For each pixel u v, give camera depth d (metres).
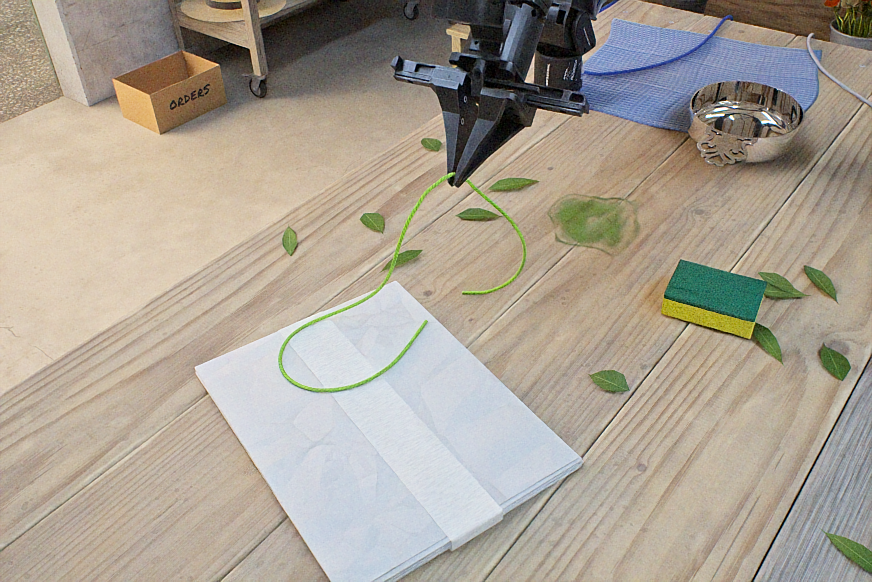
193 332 0.764
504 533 0.589
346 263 0.838
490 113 0.670
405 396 0.678
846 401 0.683
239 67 3.360
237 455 0.651
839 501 0.602
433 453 0.630
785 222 0.871
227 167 2.754
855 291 0.782
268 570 0.572
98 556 0.584
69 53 3.006
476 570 0.567
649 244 0.848
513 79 0.698
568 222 0.882
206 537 0.594
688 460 0.634
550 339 0.743
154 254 2.389
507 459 0.625
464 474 0.614
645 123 1.040
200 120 3.016
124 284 2.285
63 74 3.116
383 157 0.998
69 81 3.116
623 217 0.887
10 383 2.000
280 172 2.720
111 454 0.655
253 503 0.615
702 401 0.681
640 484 0.618
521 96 0.671
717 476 0.622
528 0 0.682
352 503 0.598
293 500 0.602
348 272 0.827
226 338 0.756
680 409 0.675
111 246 2.426
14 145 2.911
